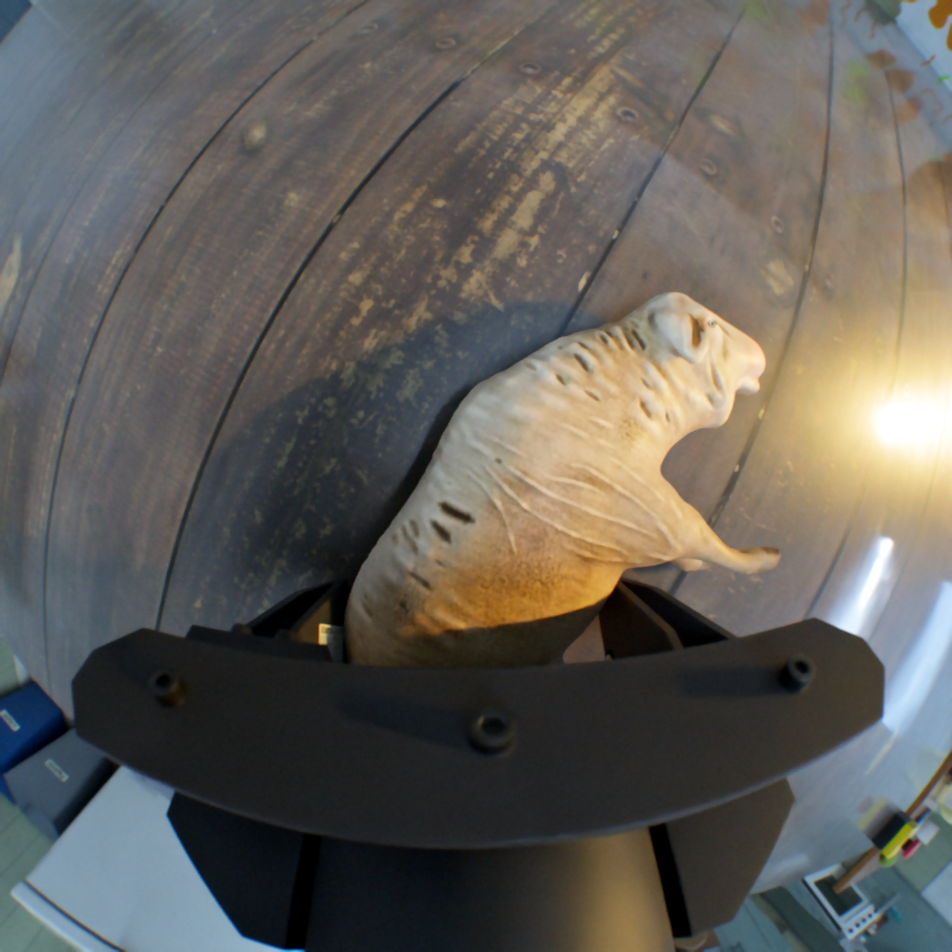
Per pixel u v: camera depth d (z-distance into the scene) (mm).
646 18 105
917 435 136
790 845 175
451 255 117
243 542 122
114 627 122
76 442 113
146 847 589
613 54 109
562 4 103
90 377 111
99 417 113
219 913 524
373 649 88
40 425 110
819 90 111
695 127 114
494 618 85
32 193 91
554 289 120
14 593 115
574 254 119
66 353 108
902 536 142
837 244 123
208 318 113
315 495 122
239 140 105
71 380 110
